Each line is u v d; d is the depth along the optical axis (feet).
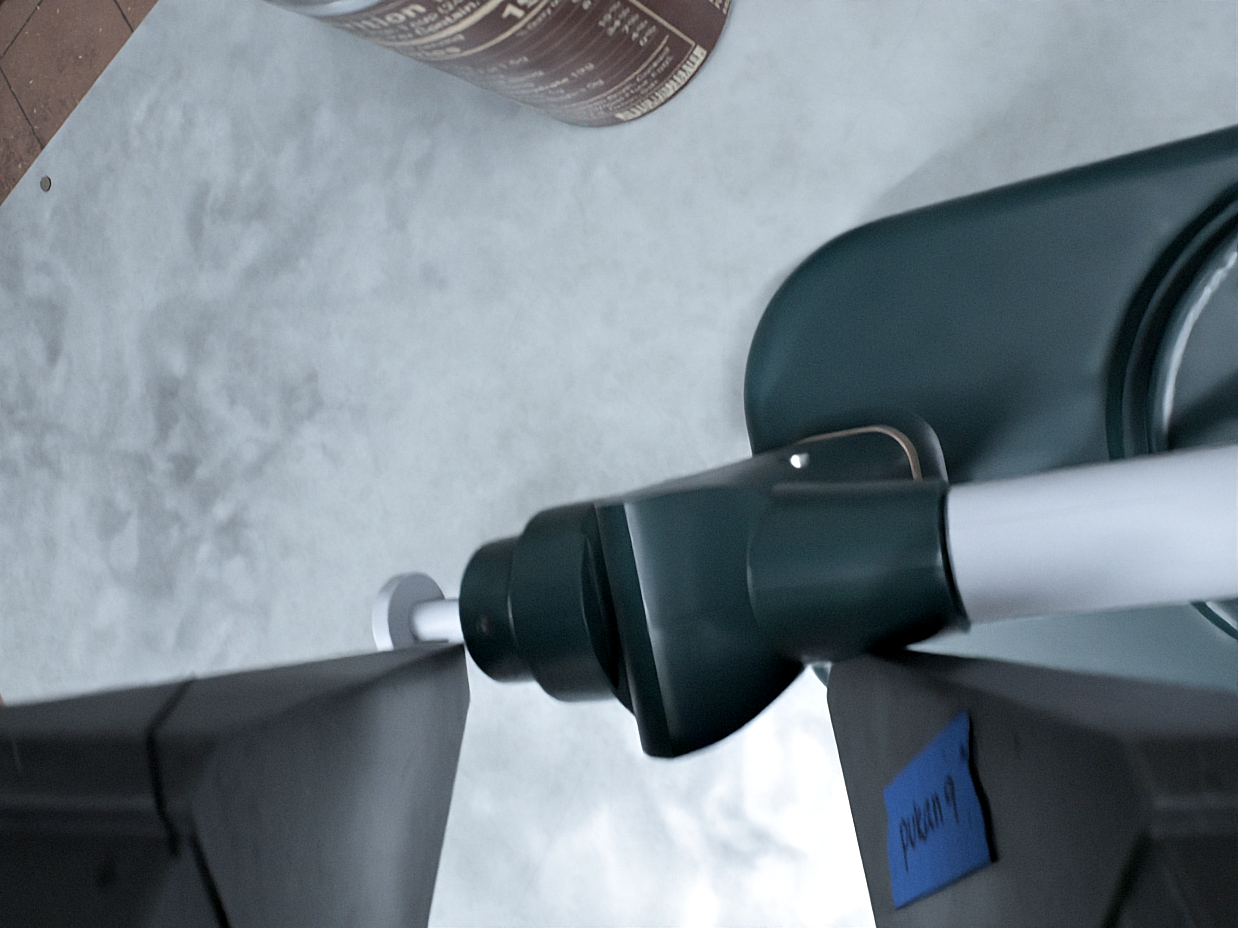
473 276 1.033
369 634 1.125
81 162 1.257
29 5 5.080
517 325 1.016
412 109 1.047
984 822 0.270
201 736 0.198
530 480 1.024
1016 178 0.814
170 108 1.187
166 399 1.227
